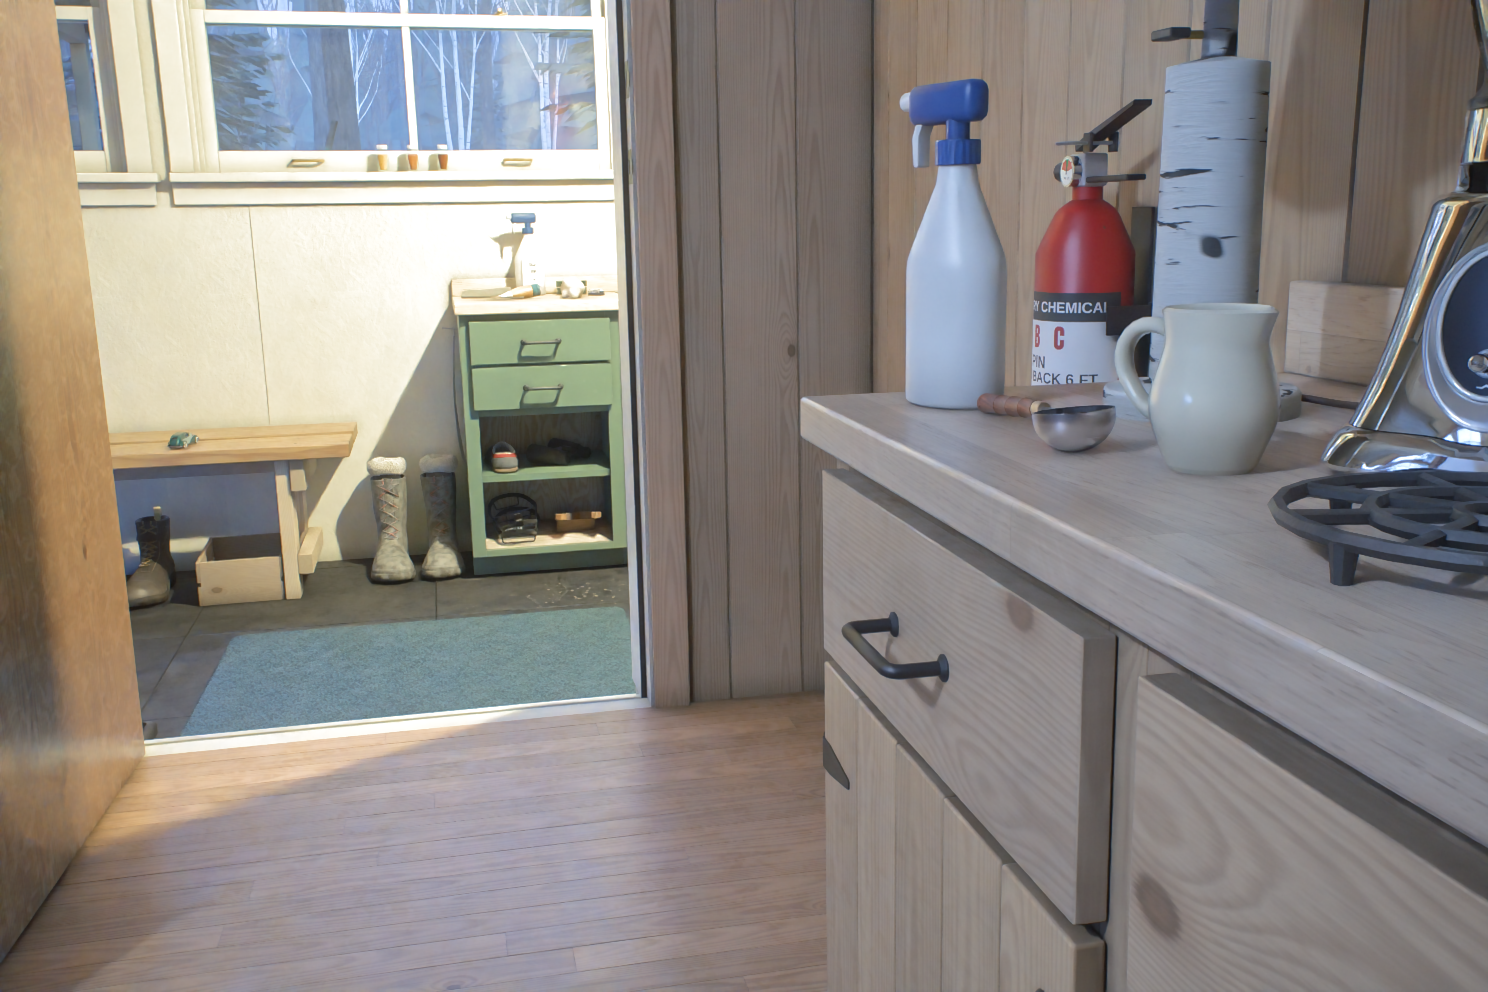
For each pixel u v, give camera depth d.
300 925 1.743
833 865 1.153
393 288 4.084
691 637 2.475
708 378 2.387
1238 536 0.626
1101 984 0.706
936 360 1.030
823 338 2.418
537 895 1.804
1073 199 1.454
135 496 4.043
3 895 1.675
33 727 1.796
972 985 0.844
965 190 1.015
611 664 3.166
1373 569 0.566
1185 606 0.548
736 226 2.345
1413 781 0.424
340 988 1.600
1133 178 1.354
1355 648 0.467
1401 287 1.076
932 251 1.020
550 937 1.699
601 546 3.989
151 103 3.847
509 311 3.770
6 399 1.763
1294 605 0.518
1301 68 1.203
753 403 2.414
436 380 4.164
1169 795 0.591
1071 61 1.624
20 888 1.729
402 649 3.307
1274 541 0.615
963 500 0.778
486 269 4.131
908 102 1.055
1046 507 0.693
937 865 0.893
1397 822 0.464
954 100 1.007
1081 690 0.670
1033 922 0.744
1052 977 0.725
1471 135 0.720
